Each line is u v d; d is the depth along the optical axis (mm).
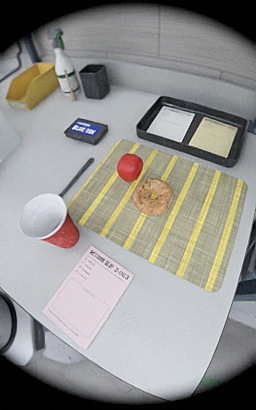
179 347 258
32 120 576
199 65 473
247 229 346
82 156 471
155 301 295
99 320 283
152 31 448
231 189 393
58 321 284
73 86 599
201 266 317
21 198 417
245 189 390
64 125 544
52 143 506
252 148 453
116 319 285
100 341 269
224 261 319
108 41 529
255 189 390
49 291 311
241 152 447
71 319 285
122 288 307
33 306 299
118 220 372
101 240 354
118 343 267
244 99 469
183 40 434
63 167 456
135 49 517
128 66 557
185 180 412
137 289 307
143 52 515
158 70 524
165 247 339
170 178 417
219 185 400
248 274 575
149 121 520
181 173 422
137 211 380
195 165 432
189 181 410
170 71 510
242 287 408
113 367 249
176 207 379
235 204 374
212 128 488
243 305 591
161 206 352
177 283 307
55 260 340
